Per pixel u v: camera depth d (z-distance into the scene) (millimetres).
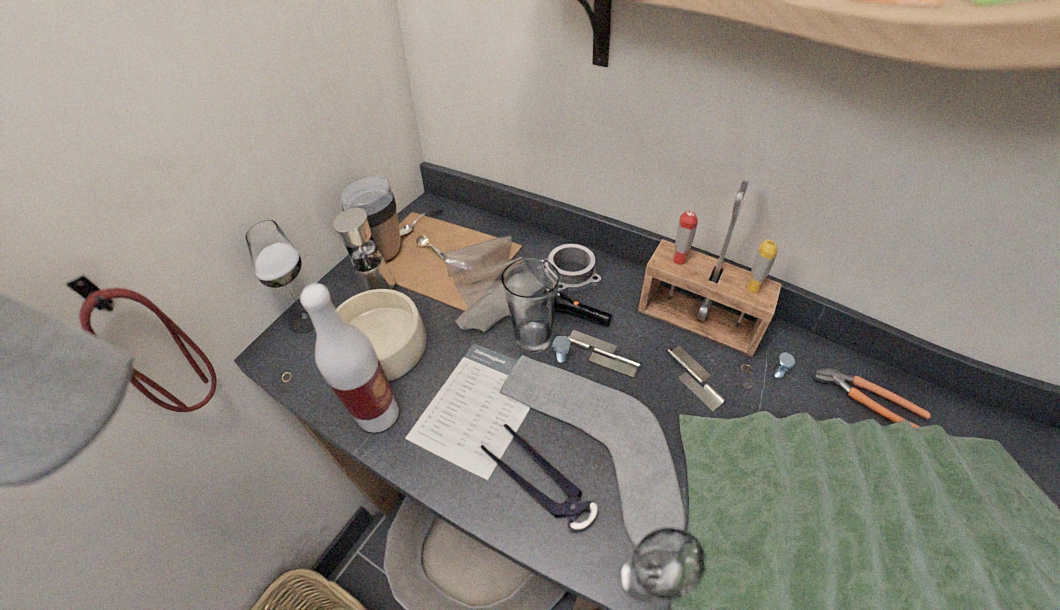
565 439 710
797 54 553
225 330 774
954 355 689
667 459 674
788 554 544
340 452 1157
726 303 755
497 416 737
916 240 621
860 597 490
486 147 983
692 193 808
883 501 575
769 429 659
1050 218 516
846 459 618
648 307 876
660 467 664
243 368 798
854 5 375
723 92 653
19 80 442
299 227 855
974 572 500
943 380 723
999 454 637
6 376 325
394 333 841
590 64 735
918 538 541
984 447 645
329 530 1289
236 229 726
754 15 398
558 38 728
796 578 523
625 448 687
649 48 665
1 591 603
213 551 888
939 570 514
